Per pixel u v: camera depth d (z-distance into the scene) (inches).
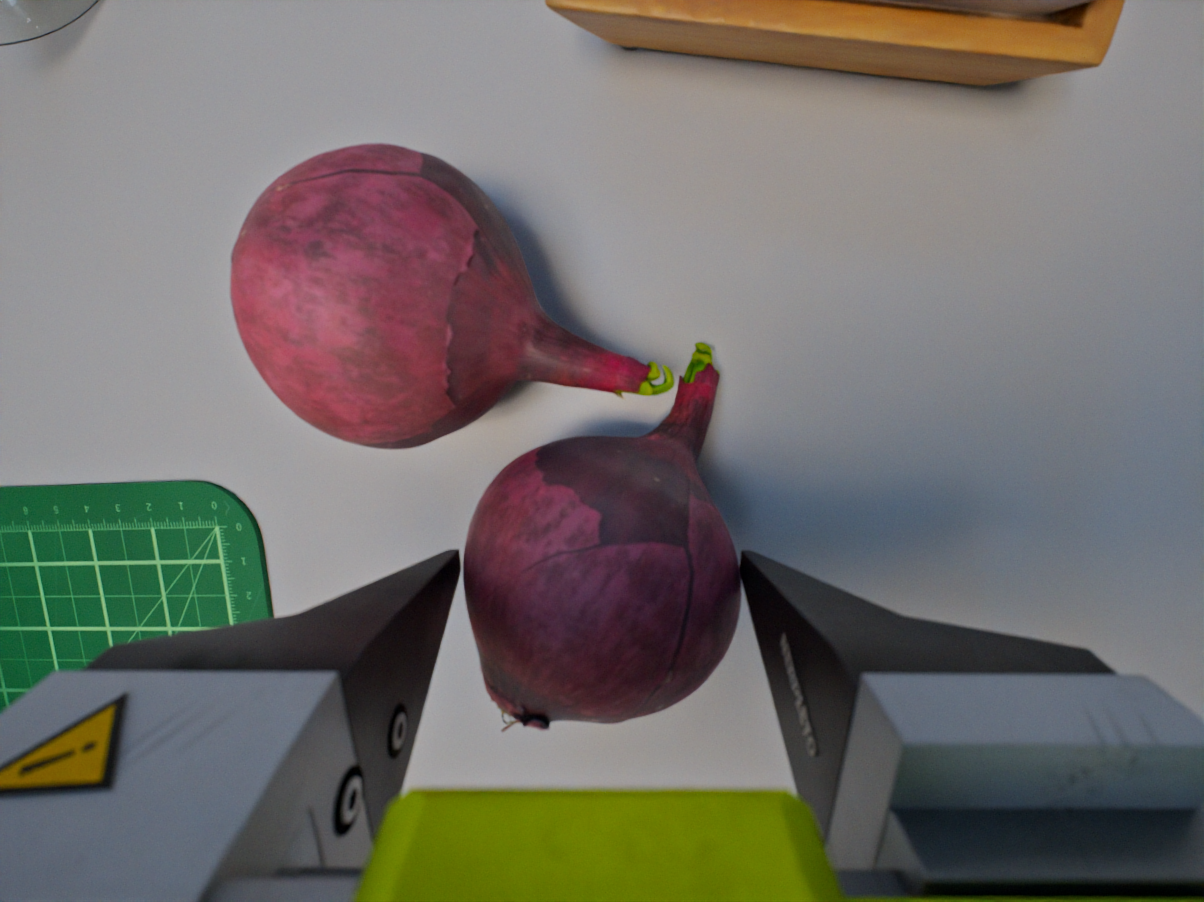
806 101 6.24
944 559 6.77
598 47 6.41
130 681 2.82
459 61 6.60
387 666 3.54
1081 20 4.66
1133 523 6.47
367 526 7.59
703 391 6.26
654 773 7.62
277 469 7.62
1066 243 6.14
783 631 4.09
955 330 6.40
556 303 6.87
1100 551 6.56
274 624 3.52
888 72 5.83
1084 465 6.44
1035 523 6.60
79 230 7.46
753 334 6.66
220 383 7.54
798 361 6.64
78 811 2.18
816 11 4.85
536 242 6.80
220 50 6.91
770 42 5.30
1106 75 5.88
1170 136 5.89
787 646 3.97
